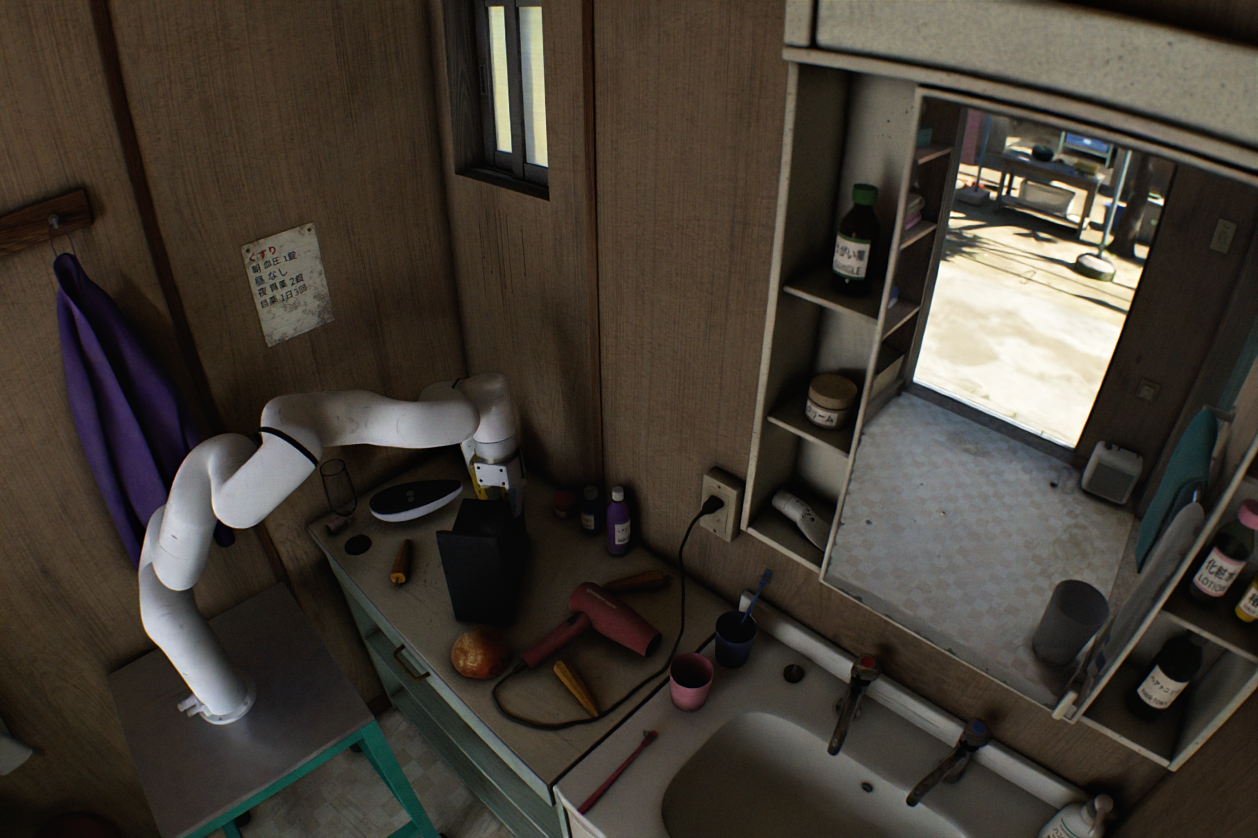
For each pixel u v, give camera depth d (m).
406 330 1.467
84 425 0.934
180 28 0.881
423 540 1.415
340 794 1.631
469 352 1.605
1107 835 0.824
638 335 1.162
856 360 0.870
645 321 1.136
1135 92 0.422
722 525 1.163
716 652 1.164
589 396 1.335
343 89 1.139
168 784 0.966
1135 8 0.487
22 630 0.993
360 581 1.311
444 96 1.266
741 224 0.920
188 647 0.986
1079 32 0.432
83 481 1.023
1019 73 0.479
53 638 1.048
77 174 0.852
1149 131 0.425
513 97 1.201
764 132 0.832
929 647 0.983
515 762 1.094
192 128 0.966
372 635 1.683
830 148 0.735
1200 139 0.399
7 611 0.962
